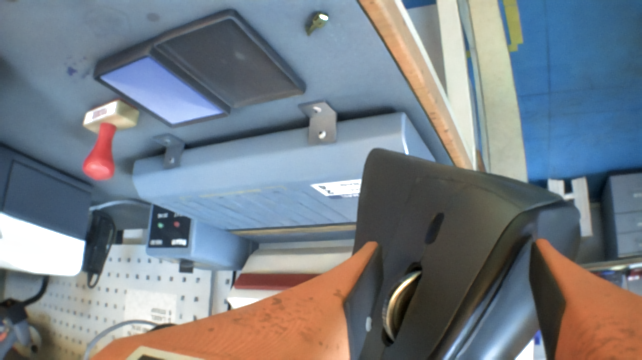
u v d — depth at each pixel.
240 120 0.423
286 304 0.087
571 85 1.789
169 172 0.474
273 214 0.545
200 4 0.260
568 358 0.070
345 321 0.090
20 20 0.248
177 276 0.861
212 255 0.632
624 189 2.642
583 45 1.497
